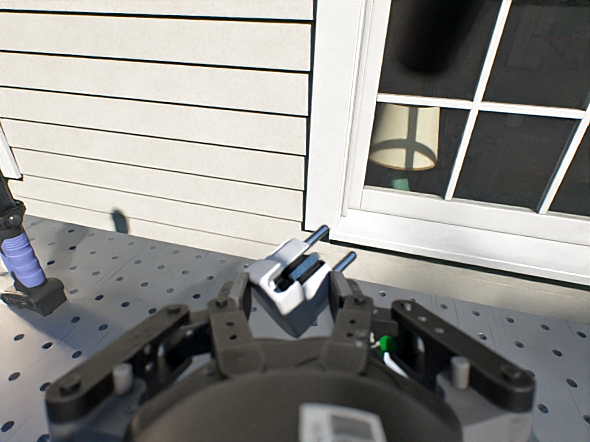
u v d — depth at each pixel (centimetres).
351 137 86.2
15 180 124.2
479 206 91.5
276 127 86.5
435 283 96.5
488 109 80.1
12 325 51.0
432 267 95.1
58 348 47.8
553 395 43.9
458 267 92.8
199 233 112.3
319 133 81.7
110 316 53.1
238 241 109.3
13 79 101.4
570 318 90.0
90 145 106.0
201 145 95.5
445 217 95.6
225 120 89.5
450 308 56.8
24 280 50.4
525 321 54.8
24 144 113.3
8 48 96.3
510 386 9.0
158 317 13.0
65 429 8.8
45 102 102.8
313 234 21.2
